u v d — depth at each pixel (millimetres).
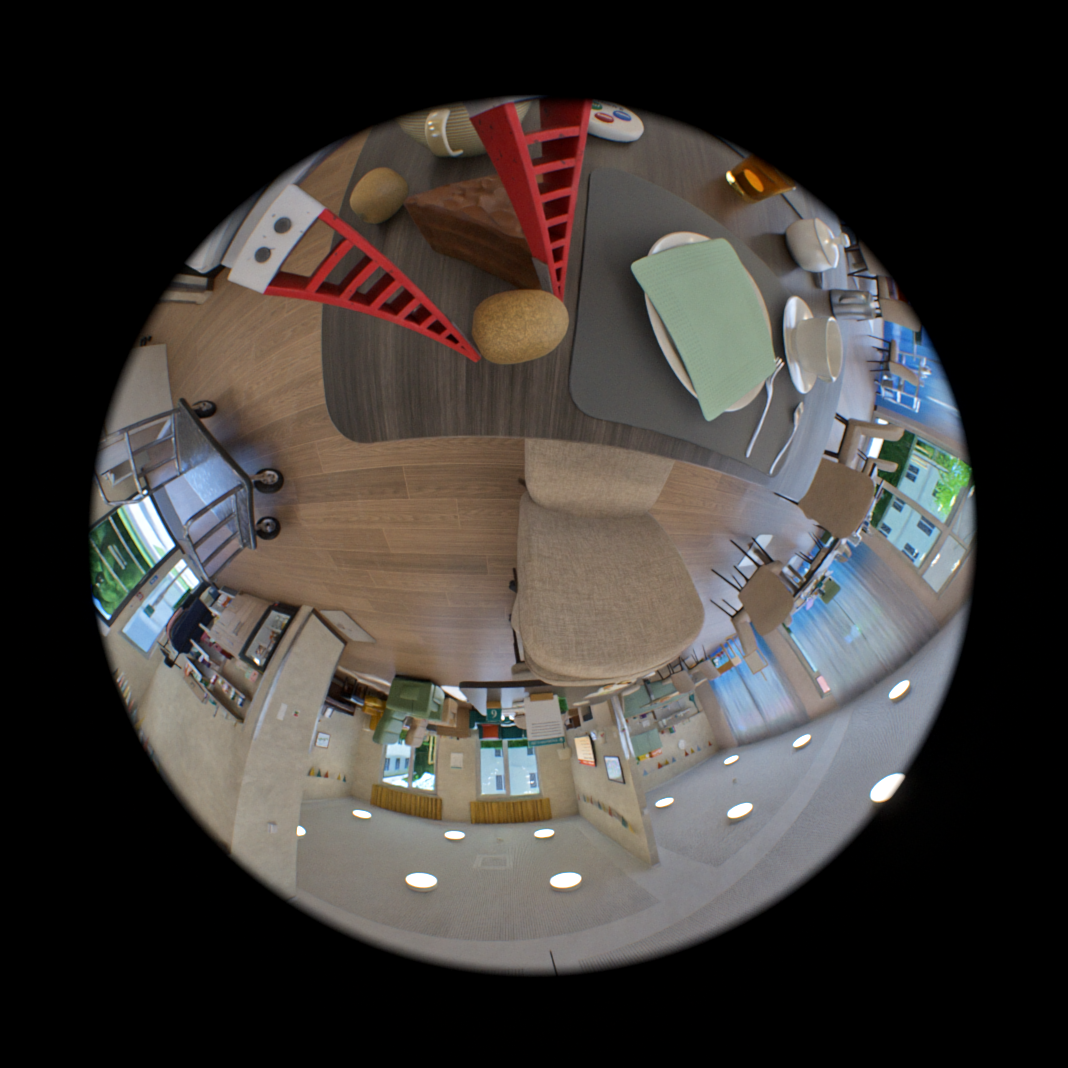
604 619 368
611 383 144
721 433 170
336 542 1036
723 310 75
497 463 901
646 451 187
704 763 2705
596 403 155
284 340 304
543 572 391
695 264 52
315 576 1191
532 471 480
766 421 155
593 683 351
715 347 101
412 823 1429
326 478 793
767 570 1051
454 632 1735
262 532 706
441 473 895
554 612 349
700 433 172
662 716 4411
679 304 82
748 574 1894
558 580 393
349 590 1311
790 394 124
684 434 173
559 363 136
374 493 898
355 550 1091
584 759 2694
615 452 456
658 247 50
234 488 384
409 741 2388
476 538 1135
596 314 107
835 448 813
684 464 969
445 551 1168
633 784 1364
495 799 2614
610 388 147
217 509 415
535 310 57
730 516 1243
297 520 890
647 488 525
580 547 472
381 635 1752
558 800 2646
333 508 900
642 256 66
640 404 155
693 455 191
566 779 3139
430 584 1325
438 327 61
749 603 1176
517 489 988
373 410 136
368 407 134
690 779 2226
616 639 343
